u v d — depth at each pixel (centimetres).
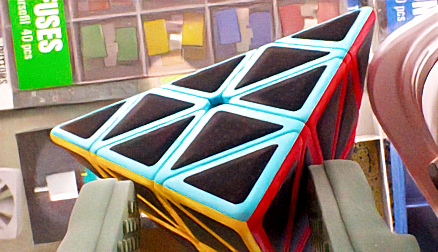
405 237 12.1
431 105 14.6
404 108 18.4
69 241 13.1
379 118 18.6
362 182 14.3
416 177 18.8
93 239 13.0
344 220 12.8
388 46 18.2
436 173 14.5
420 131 18.2
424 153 18.6
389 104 18.4
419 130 18.4
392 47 18.1
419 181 18.8
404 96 18.0
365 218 12.8
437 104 14.5
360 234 12.2
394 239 12.0
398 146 18.6
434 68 15.4
